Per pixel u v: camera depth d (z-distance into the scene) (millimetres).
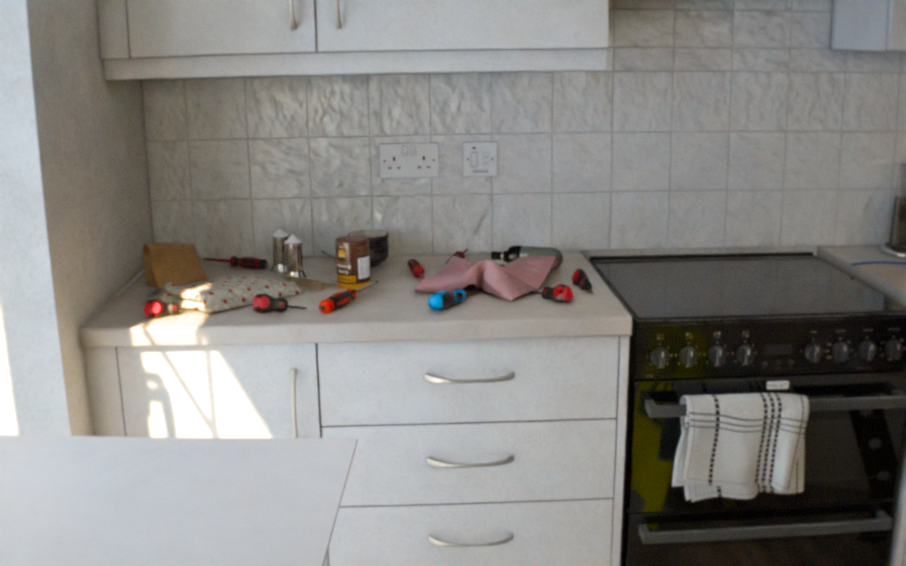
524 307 1964
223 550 815
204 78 2330
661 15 2332
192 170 2381
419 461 1966
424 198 2419
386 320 1887
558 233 2453
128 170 2214
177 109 2344
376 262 2303
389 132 2377
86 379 1894
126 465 982
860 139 2422
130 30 1995
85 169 1914
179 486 935
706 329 1934
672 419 1977
